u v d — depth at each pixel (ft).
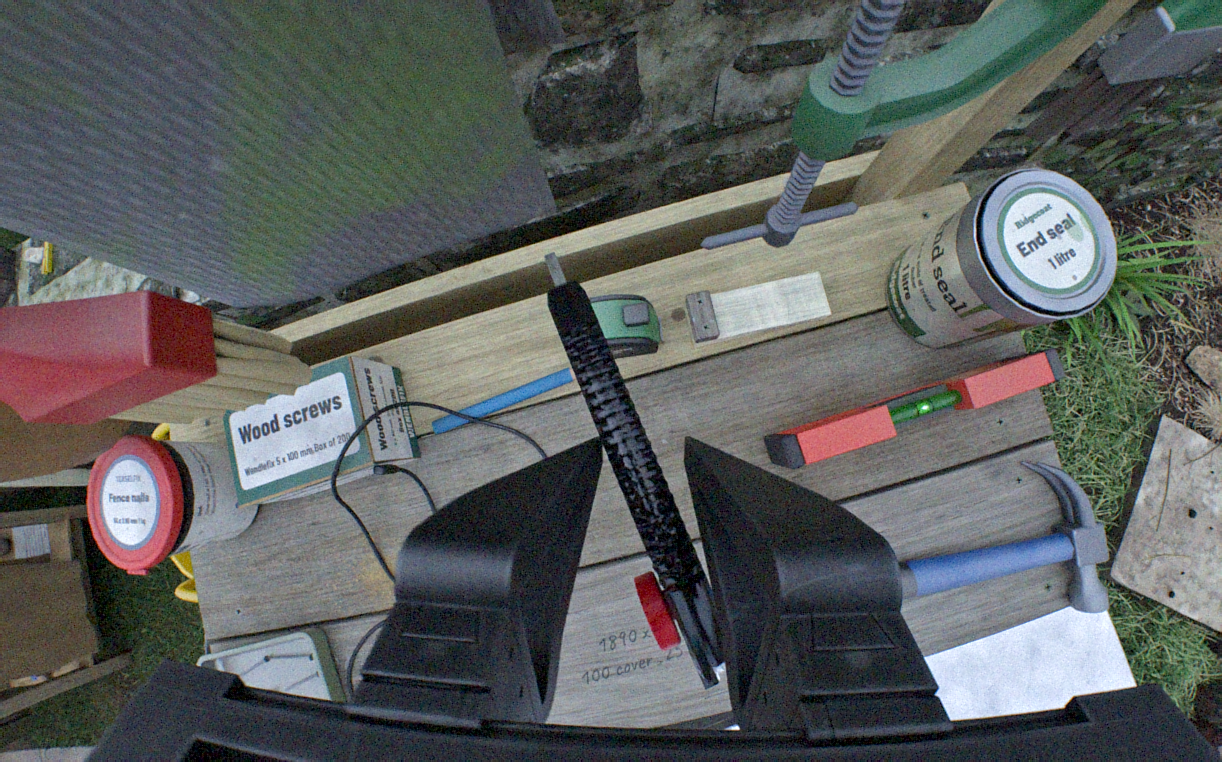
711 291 1.332
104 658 3.443
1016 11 0.387
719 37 1.362
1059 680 1.299
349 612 1.311
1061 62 0.774
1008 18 0.394
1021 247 0.863
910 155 1.176
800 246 1.326
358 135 0.307
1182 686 2.889
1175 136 2.202
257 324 2.163
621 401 0.437
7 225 0.254
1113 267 0.837
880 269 1.298
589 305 0.457
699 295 1.220
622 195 2.116
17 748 3.674
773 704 0.222
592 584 1.261
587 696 1.225
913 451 1.232
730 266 1.336
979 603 1.165
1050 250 0.857
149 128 0.243
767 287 1.260
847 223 1.322
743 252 1.338
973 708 1.316
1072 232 0.857
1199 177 3.021
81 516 3.592
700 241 1.682
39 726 3.682
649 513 0.409
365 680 0.192
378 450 1.142
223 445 1.330
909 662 0.192
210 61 0.215
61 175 0.239
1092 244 0.851
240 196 0.332
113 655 3.579
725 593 0.332
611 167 1.850
